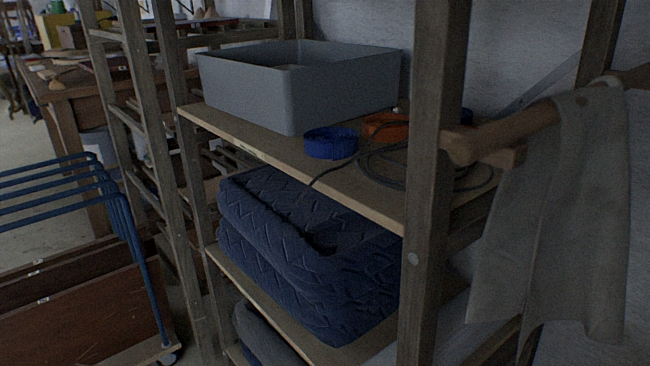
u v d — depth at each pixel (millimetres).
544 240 448
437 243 429
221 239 1017
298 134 721
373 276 775
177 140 1109
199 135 1144
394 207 479
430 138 374
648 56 570
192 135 1001
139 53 951
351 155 629
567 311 481
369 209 482
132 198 1602
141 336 1315
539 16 673
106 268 1231
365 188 527
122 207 1082
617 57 601
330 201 881
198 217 1085
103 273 1232
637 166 623
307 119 721
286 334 827
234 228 1010
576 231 455
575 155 387
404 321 489
